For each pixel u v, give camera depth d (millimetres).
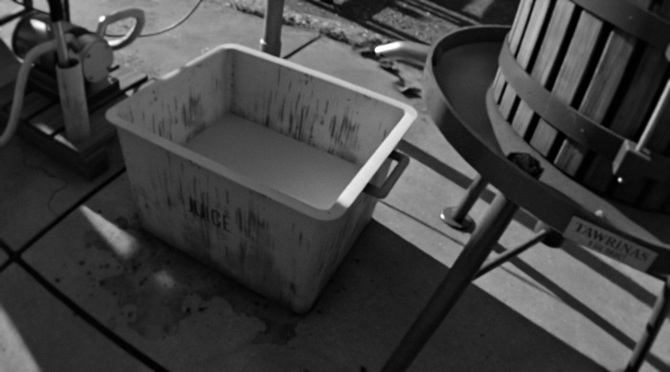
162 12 1981
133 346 824
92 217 1038
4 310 800
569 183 541
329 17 2163
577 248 1213
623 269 1175
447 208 1247
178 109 1027
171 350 831
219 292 950
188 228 940
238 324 901
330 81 1054
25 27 1160
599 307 1061
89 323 839
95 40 1125
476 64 766
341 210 745
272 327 909
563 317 1026
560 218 465
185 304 913
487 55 806
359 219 1012
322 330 922
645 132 448
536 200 476
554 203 462
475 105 654
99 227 1020
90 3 2004
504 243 1188
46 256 927
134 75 1364
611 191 544
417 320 695
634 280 1148
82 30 1177
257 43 1841
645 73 438
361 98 1041
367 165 842
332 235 824
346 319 950
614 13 431
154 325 863
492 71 756
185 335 861
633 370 847
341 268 1050
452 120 549
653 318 771
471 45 811
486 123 621
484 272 685
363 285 1023
